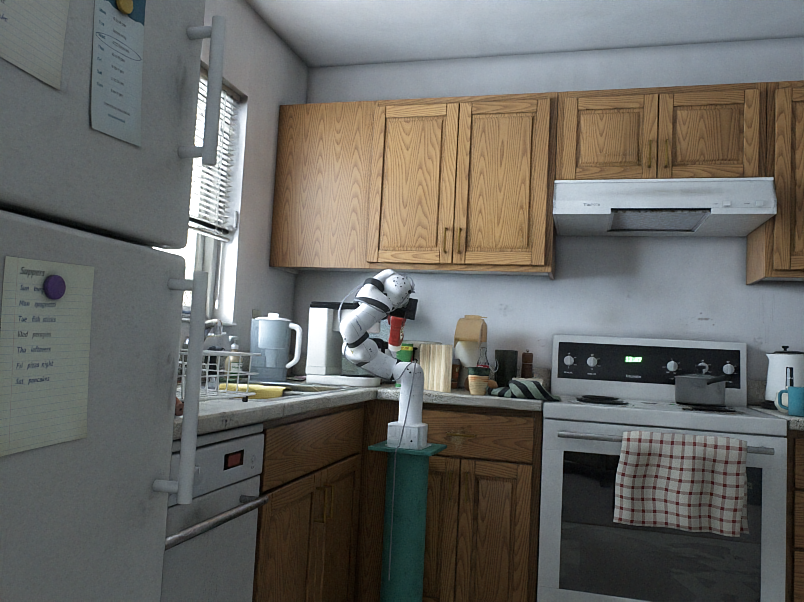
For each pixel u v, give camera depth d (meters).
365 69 3.362
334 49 3.211
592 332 2.980
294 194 3.072
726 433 2.221
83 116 0.851
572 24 2.849
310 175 3.059
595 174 2.713
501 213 2.800
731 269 2.854
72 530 0.855
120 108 0.915
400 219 2.912
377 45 3.144
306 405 1.913
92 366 0.881
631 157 2.684
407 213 2.906
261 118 2.963
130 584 0.970
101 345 0.896
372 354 2.260
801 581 2.170
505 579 2.409
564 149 2.753
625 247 2.973
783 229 2.519
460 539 2.460
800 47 2.855
